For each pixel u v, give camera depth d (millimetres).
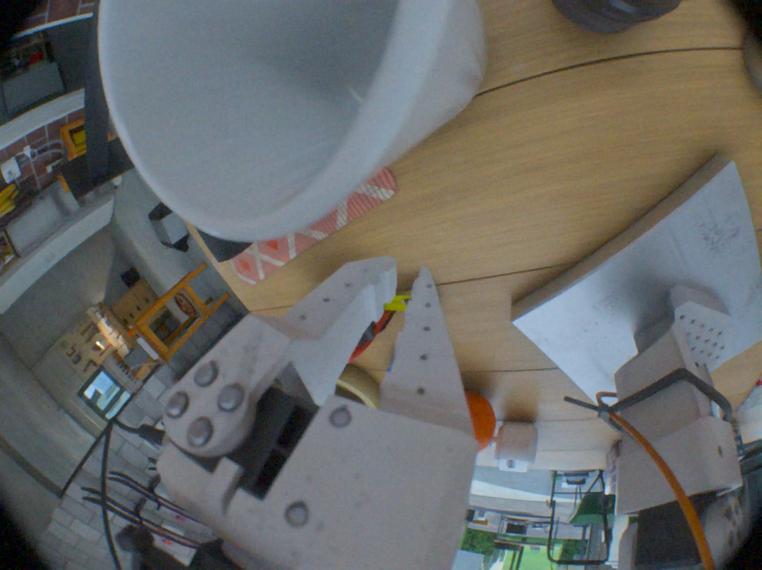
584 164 105
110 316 2647
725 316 77
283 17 71
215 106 65
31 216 1171
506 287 169
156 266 2632
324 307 81
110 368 2864
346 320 83
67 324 2353
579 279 128
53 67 1007
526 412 253
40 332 1922
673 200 85
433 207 155
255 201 54
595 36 66
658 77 61
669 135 74
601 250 123
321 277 234
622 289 118
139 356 1573
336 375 85
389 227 175
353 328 89
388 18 90
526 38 81
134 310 3030
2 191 659
